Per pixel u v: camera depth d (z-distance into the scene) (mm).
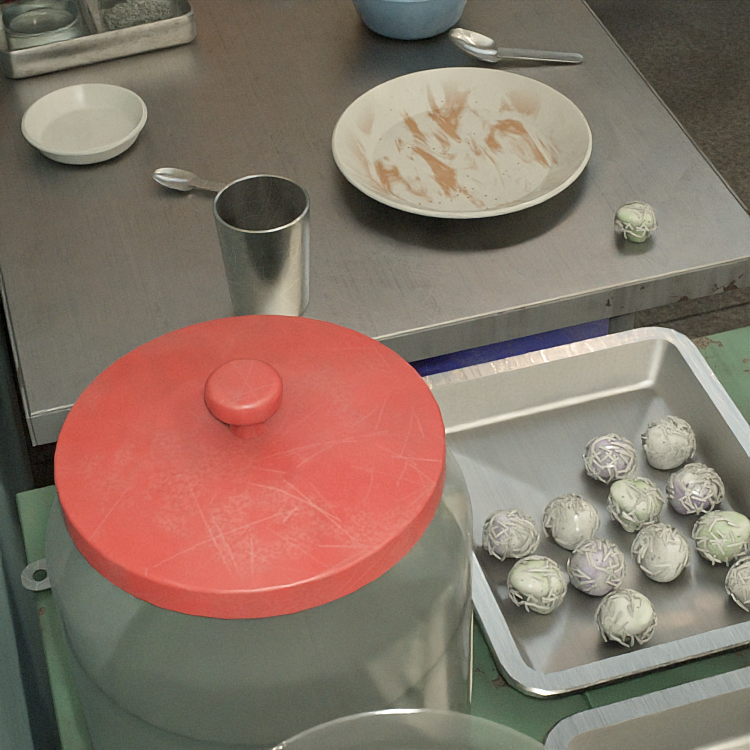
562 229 1322
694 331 2339
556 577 943
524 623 947
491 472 1036
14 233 1342
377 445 680
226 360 719
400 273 1287
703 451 1040
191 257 1311
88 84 1463
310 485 661
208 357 722
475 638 946
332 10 1588
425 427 692
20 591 1167
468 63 1510
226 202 1224
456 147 1405
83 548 662
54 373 1215
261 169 1397
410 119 1438
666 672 924
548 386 1072
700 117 2736
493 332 1259
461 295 1265
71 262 1312
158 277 1294
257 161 1406
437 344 1250
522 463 1041
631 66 1497
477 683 922
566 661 926
